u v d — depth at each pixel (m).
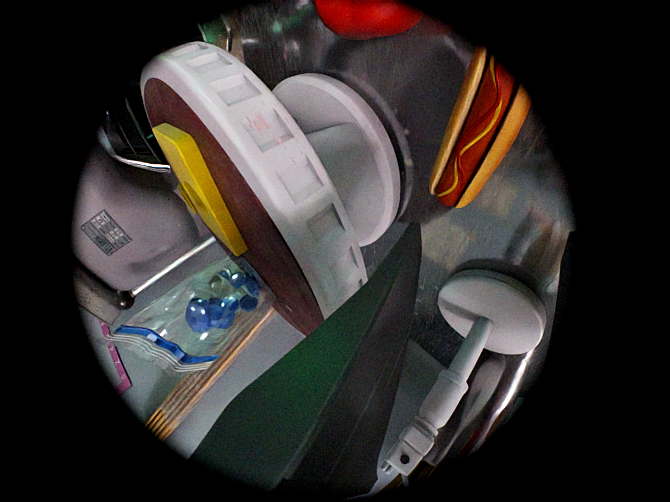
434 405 0.185
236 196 0.137
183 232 0.558
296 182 0.111
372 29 0.119
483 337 0.222
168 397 0.385
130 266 0.489
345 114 0.216
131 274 0.502
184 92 0.104
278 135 0.108
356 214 0.279
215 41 0.342
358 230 0.306
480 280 0.221
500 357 0.260
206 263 0.665
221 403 0.450
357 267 0.140
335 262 0.130
